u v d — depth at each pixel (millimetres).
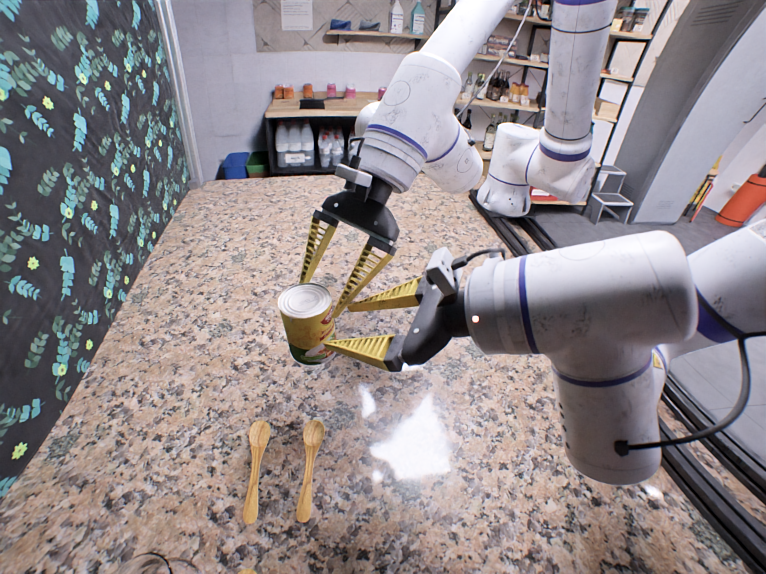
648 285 237
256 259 990
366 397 659
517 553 442
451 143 518
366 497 507
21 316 502
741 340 287
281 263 981
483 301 323
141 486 487
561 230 2767
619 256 258
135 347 709
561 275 283
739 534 449
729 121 2397
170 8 1001
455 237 1134
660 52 2487
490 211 1198
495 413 635
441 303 369
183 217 1166
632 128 2815
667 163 2566
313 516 479
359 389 672
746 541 444
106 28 737
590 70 716
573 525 470
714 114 2342
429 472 543
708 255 306
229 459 540
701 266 307
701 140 2469
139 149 913
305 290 508
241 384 663
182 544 433
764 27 2023
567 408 315
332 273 956
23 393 498
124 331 742
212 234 1085
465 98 2279
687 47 2303
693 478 493
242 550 433
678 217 2964
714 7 2162
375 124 469
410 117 453
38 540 430
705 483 488
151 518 454
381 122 463
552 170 967
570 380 298
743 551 449
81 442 532
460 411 639
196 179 1341
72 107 628
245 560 424
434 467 550
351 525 472
